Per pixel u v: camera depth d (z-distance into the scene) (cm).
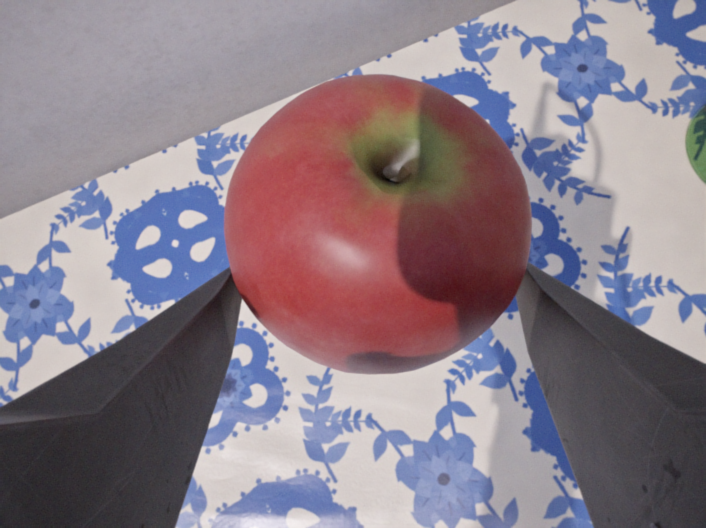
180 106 46.0
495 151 10.3
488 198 9.6
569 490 33.7
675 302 36.1
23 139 42.4
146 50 38.7
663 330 35.7
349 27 44.9
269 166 9.6
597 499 9.4
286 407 36.3
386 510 34.2
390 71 42.2
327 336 9.8
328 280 9.1
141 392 8.5
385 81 10.7
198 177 41.1
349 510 34.4
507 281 9.9
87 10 33.7
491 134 10.7
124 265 39.8
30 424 6.2
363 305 9.1
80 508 7.2
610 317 9.6
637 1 42.1
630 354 8.4
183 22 37.6
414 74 41.9
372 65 42.4
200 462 35.8
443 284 9.0
